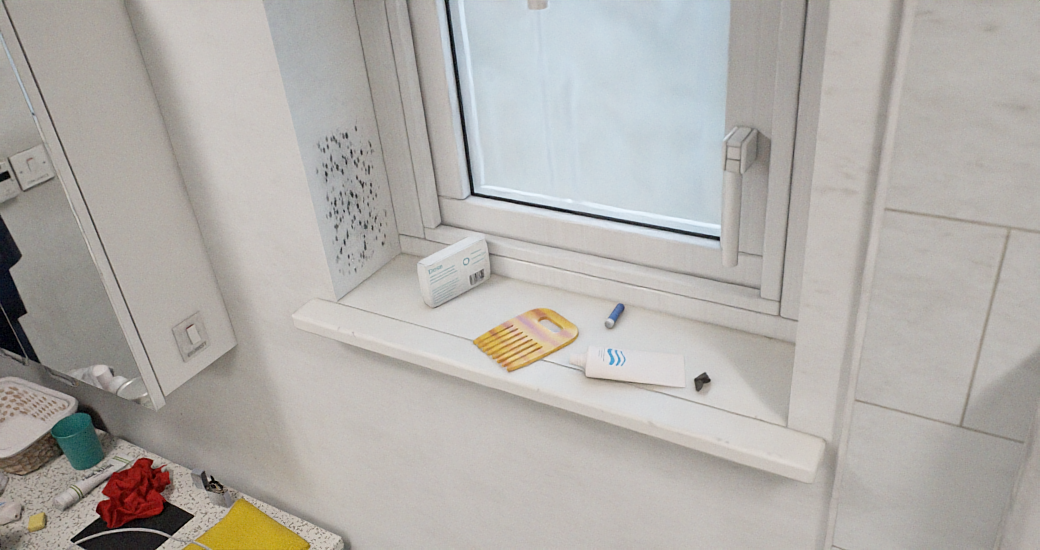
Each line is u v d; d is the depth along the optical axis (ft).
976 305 2.213
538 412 3.358
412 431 3.872
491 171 3.652
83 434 5.130
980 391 2.330
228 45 3.189
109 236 3.512
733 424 2.787
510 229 3.668
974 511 2.535
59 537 4.773
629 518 3.406
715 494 3.090
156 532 4.713
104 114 3.386
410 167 3.678
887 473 2.625
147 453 5.328
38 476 5.226
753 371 3.014
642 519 3.368
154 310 3.780
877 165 2.185
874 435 2.579
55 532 4.809
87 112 3.322
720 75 2.915
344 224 3.603
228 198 3.679
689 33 2.895
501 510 3.832
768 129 2.850
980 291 2.189
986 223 2.095
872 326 2.396
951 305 2.247
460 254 3.536
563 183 3.489
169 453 5.371
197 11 3.180
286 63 3.140
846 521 2.807
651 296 3.366
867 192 2.234
